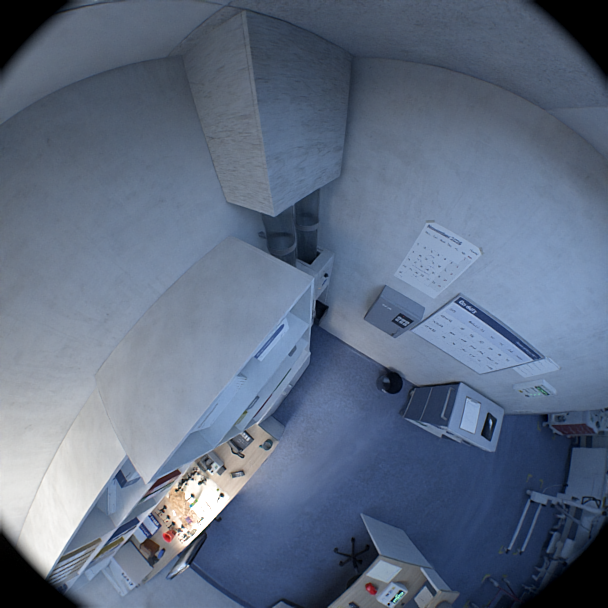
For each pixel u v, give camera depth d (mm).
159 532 560
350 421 1830
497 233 412
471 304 687
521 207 292
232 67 157
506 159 241
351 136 512
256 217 731
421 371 1561
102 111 116
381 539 754
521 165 217
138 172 265
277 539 1008
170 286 530
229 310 472
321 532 1064
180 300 494
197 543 596
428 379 1586
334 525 1111
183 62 153
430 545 719
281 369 1068
